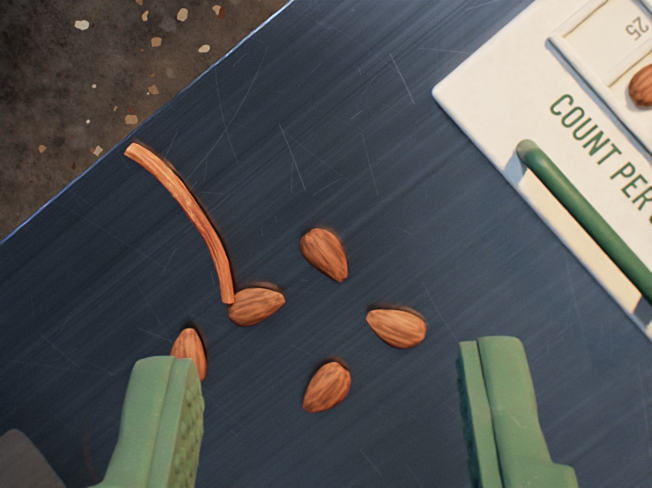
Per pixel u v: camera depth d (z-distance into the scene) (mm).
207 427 460
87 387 464
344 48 439
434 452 450
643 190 423
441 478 451
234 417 458
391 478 453
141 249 456
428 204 441
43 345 465
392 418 451
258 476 460
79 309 462
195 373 217
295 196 447
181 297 456
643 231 425
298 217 448
